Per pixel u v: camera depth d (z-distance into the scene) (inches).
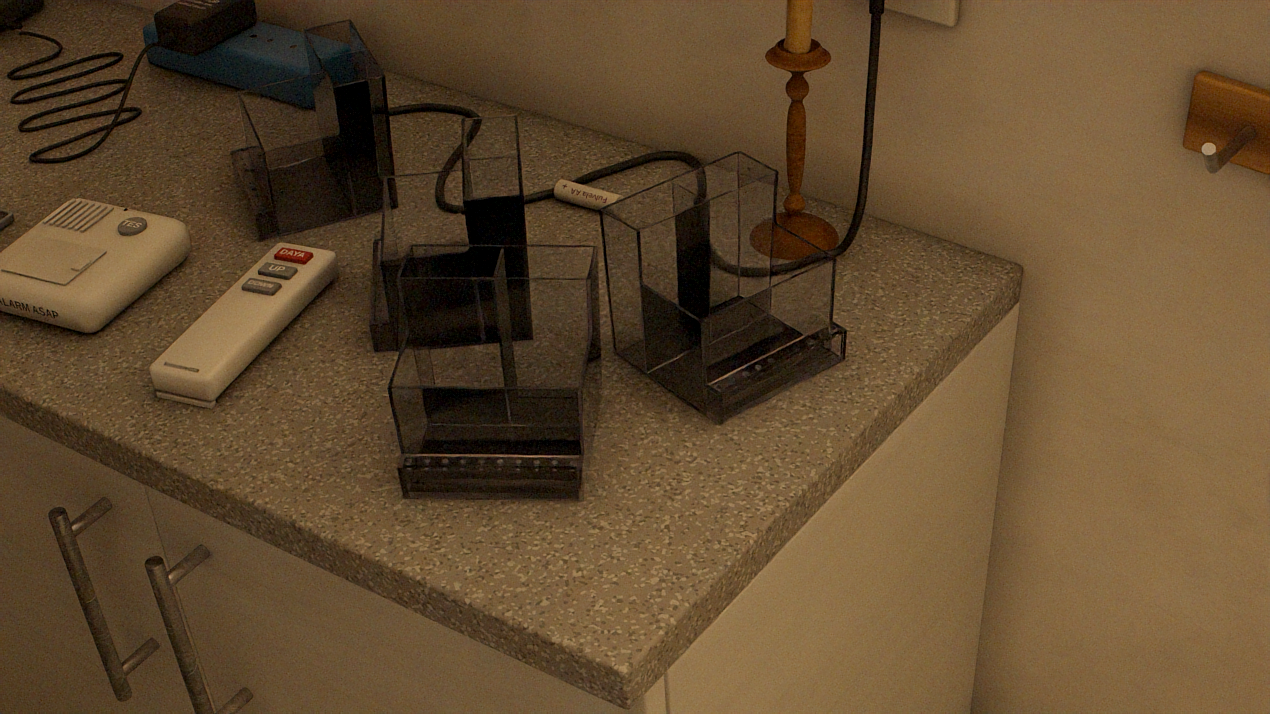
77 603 44.89
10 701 52.51
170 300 40.63
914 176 43.80
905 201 44.47
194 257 42.04
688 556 35.30
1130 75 39.01
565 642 33.33
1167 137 39.67
